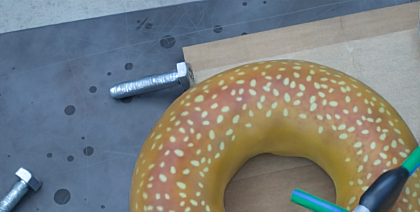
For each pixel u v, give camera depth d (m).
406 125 0.346
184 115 0.346
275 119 0.348
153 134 0.350
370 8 0.403
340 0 0.406
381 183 0.311
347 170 0.337
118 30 0.410
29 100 0.399
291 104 0.347
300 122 0.347
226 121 0.346
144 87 0.388
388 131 0.337
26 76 0.404
